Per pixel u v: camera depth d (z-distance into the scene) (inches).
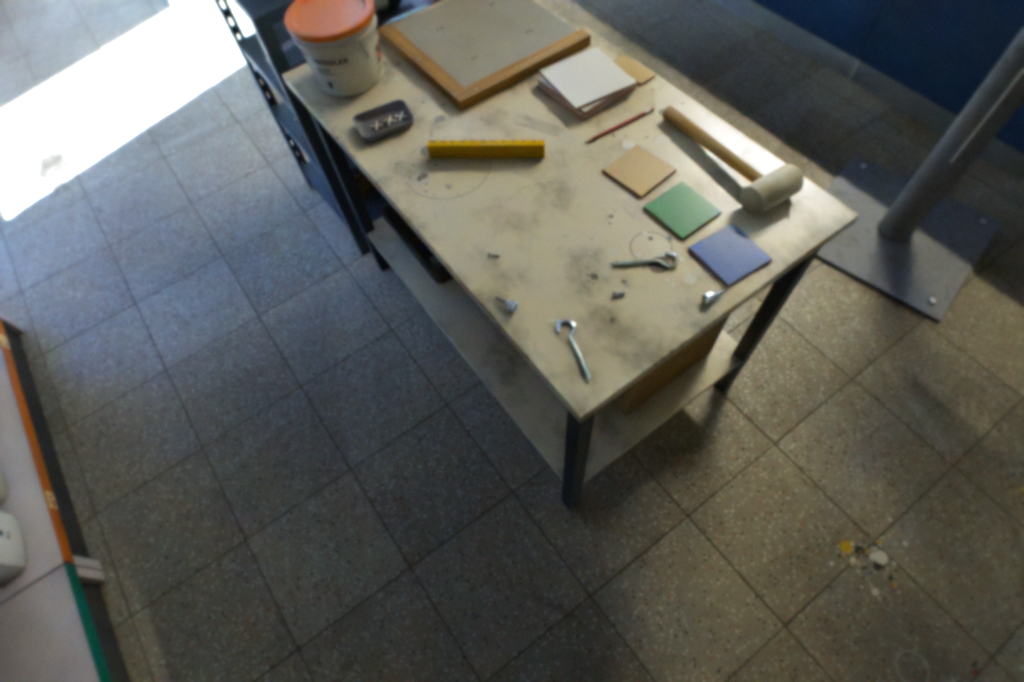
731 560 56.86
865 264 72.23
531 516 60.32
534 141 43.53
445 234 41.33
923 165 65.51
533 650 54.16
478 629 55.35
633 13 102.12
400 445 65.01
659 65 94.54
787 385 65.52
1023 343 66.15
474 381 68.32
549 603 56.09
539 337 36.68
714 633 53.85
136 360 72.90
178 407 69.21
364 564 58.95
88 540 61.96
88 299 78.29
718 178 42.31
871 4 80.26
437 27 53.09
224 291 77.37
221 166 89.48
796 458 61.37
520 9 53.65
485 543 59.22
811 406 64.12
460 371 69.08
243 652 55.63
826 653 52.43
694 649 53.31
